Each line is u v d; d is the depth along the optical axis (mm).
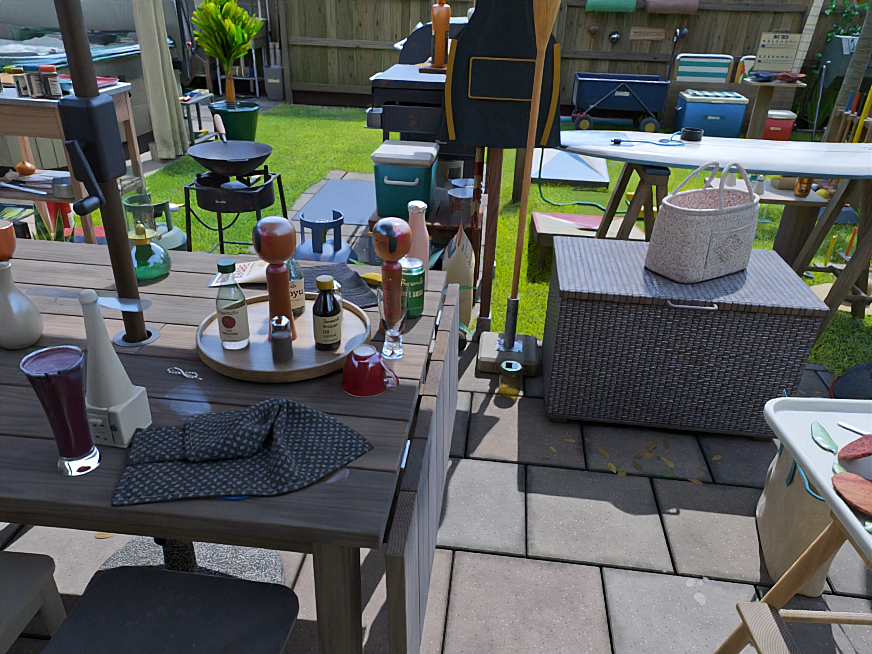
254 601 1132
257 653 1048
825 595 1762
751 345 2157
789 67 5360
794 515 1716
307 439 1058
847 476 966
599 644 1605
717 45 7197
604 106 6832
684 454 2263
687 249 2136
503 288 3411
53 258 1681
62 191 2926
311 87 7822
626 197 4864
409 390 1202
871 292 3341
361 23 7484
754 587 1797
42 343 1307
